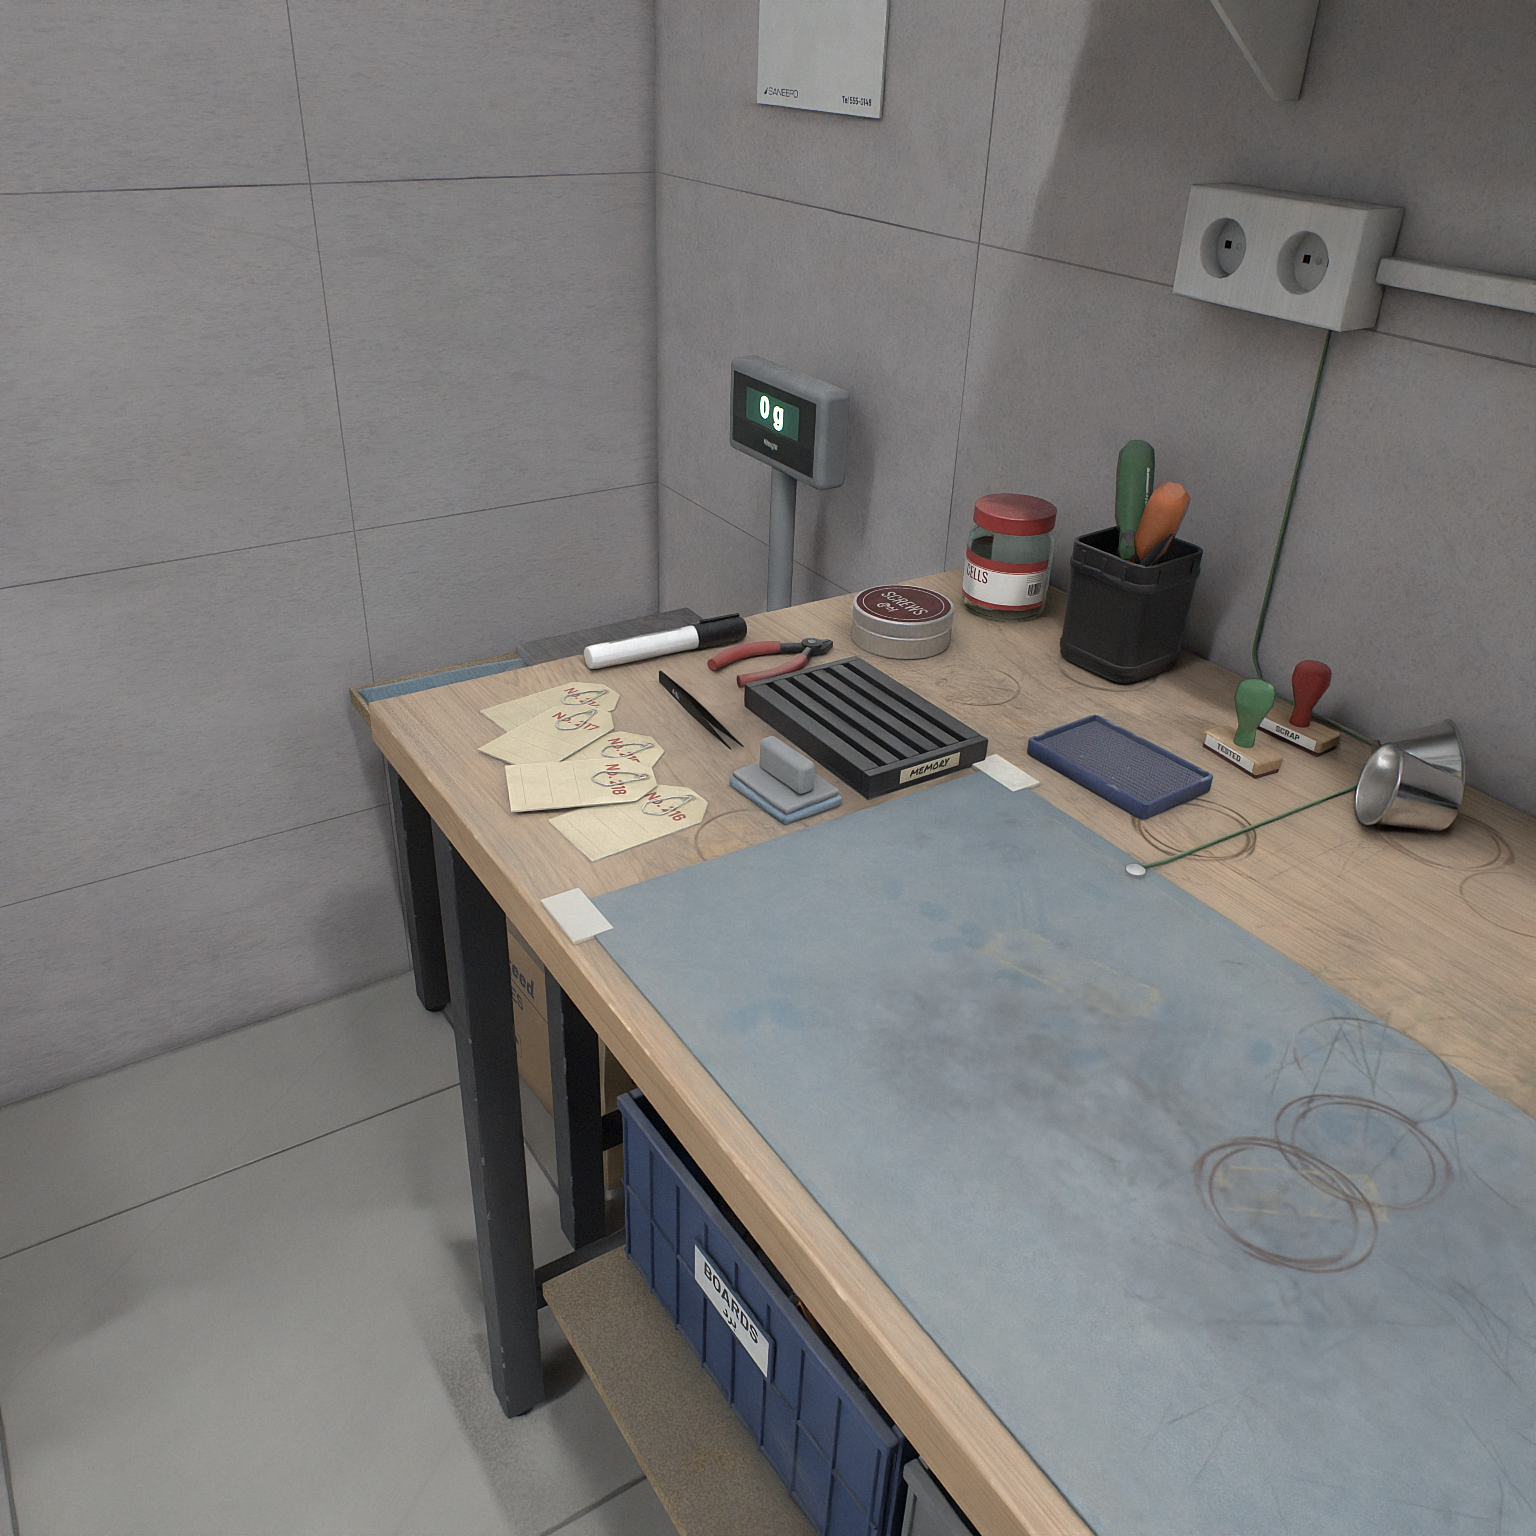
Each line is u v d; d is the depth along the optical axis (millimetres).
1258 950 718
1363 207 826
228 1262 1474
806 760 823
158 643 1524
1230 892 770
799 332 1427
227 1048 1775
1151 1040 652
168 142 1313
